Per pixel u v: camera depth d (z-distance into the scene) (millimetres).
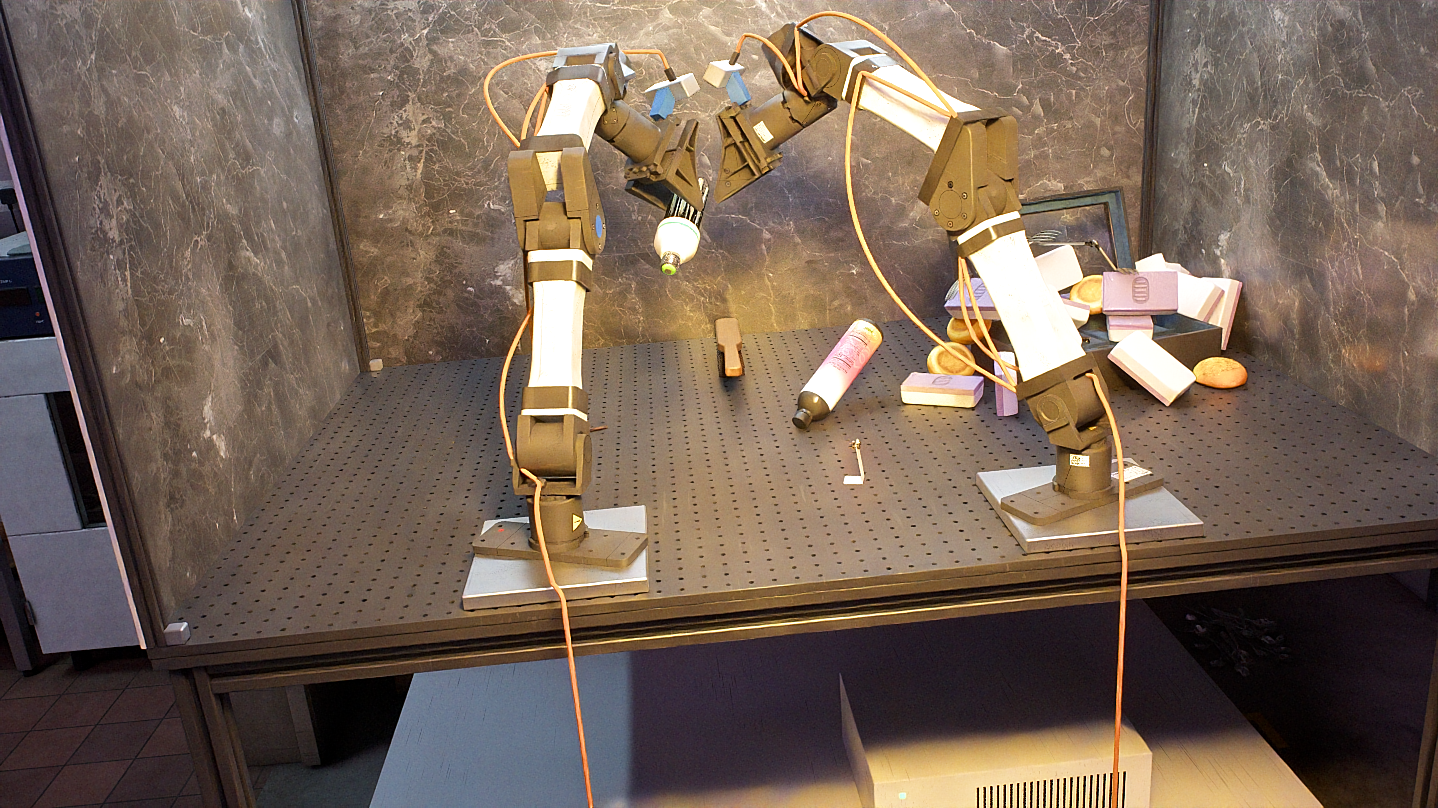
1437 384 1426
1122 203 1976
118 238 1248
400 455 1729
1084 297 1921
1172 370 1691
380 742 2515
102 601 2795
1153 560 1276
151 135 1356
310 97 2010
